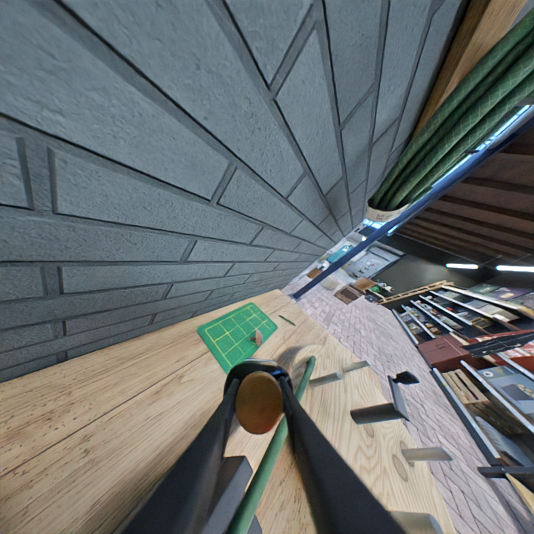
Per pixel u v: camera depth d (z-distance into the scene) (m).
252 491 0.169
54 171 0.086
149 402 0.235
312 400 0.321
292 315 0.666
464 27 0.159
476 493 0.943
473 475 1.043
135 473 0.179
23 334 0.158
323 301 2.782
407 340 3.021
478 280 3.881
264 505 0.200
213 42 0.081
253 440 0.251
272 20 0.087
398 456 0.300
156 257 0.177
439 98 0.224
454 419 1.491
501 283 3.403
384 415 0.290
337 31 0.107
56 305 0.153
